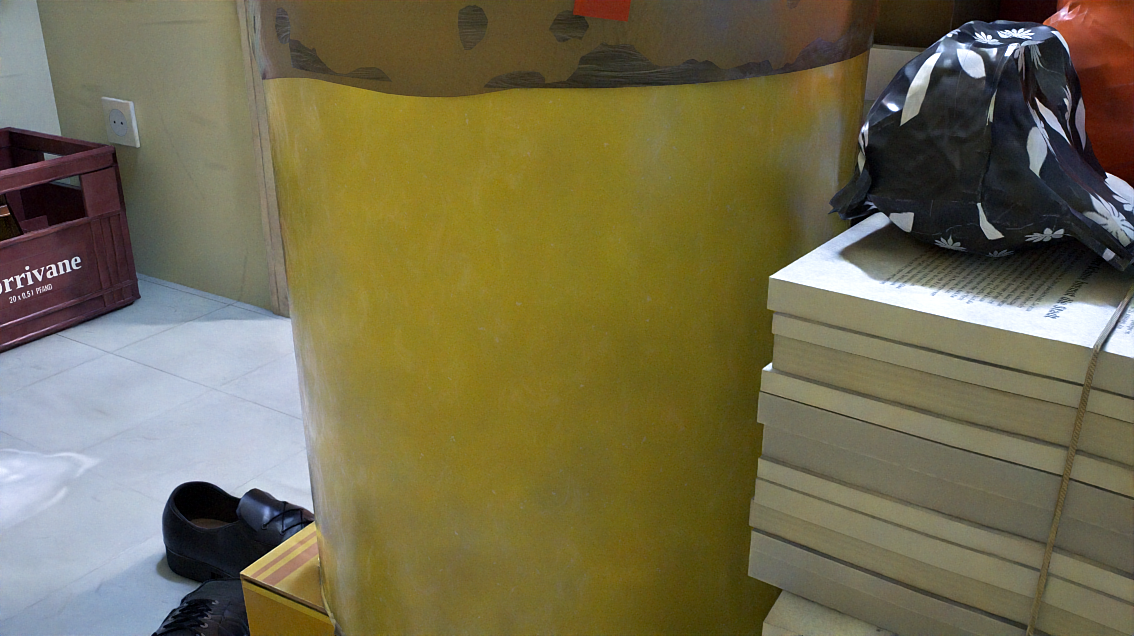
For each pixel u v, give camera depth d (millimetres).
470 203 463
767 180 486
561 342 482
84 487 1356
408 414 517
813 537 410
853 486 392
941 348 355
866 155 395
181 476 1381
